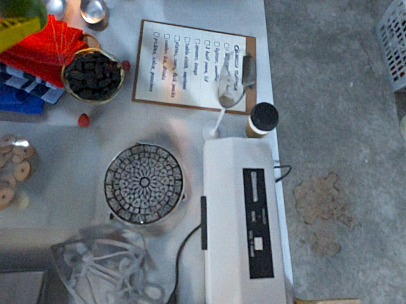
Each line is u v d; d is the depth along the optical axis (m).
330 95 1.705
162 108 0.674
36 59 0.580
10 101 0.582
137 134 0.645
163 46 0.719
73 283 0.514
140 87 0.675
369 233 1.482
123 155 0.625
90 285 0.517
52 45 0.605
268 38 1.758
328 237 1.443
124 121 0.649
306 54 1.768
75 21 0.705
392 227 1.513
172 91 0.686
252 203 0.553
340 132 1.638
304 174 1.522
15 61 0.575
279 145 1.550
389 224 1.516
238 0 0.812
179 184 0.626
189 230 0.600
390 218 1.527
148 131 0.651
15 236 0.547
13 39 0.449
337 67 1.777
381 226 1.505
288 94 1.660
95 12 0.717
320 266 1.389
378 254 1.456
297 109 1.639
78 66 0.608
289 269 0.611
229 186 0.558
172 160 0.640
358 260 1.430
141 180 0.587
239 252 0.521
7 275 0.498
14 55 0.581
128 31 0.722
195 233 0.600
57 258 0.521
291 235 1.411
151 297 0.552
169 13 0.759
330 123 1.646
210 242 0.539
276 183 0.665
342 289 1.374
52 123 0.621
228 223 0.539
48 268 0.521
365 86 1.767
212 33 0.757
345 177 1.557
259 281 0.514
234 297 0.502
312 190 1.507
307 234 1.426
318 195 1.504
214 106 0.693
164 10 0.759
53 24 0.638
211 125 0.678
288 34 1.792
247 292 0.504
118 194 0.572
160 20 0.748
